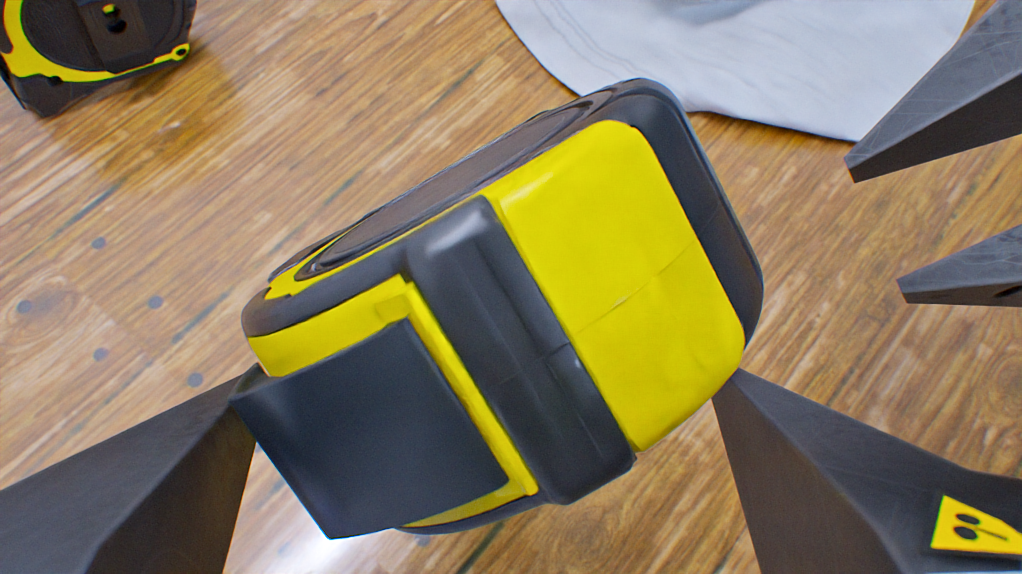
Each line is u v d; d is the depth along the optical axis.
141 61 0.314
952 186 0.339
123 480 0.087
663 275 0.096
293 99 0.336
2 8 0.272
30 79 0.302
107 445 0.097
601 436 0.094
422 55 0.350
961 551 0.072
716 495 0.279
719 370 0.101
